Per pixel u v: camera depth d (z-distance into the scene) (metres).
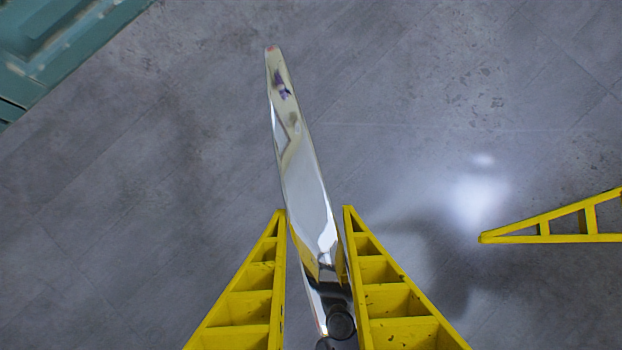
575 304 0.311
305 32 0.343
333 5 0.347
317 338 0.305
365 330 0.123
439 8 0.347
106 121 0.329
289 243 0.316
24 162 0.324
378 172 0.325
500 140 0.330
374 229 0.318
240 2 0.346
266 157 0.326
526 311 0.309
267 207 0.320
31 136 0.327
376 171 0.325
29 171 0.322
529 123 0.332
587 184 0.325
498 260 0.315
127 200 0.320
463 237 0.318
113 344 0.303
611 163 0.328
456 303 0.310
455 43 0.342
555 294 0.312
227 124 0.330
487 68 0.339
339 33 0.343
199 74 0.336
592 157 0.328
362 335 0.122
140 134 0.328
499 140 0.330
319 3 0.347
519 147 0.329
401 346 0.129
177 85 0.334
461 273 0.313
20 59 0.417
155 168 0.324
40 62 0.432
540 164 0.327
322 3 0.347
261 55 0.339
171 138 0.328
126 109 0.331
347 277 0.172
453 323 0.308
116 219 0.317
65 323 0.305
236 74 0.336
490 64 0.340
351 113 0.332
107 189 0.321
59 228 0.316
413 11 0.346
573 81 0.338
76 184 0.321
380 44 0.342
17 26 0.379
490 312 0.309
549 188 0.324
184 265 0.312
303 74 0.337
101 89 0.333
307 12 0.345
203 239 0.316
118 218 0.317
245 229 0.317
